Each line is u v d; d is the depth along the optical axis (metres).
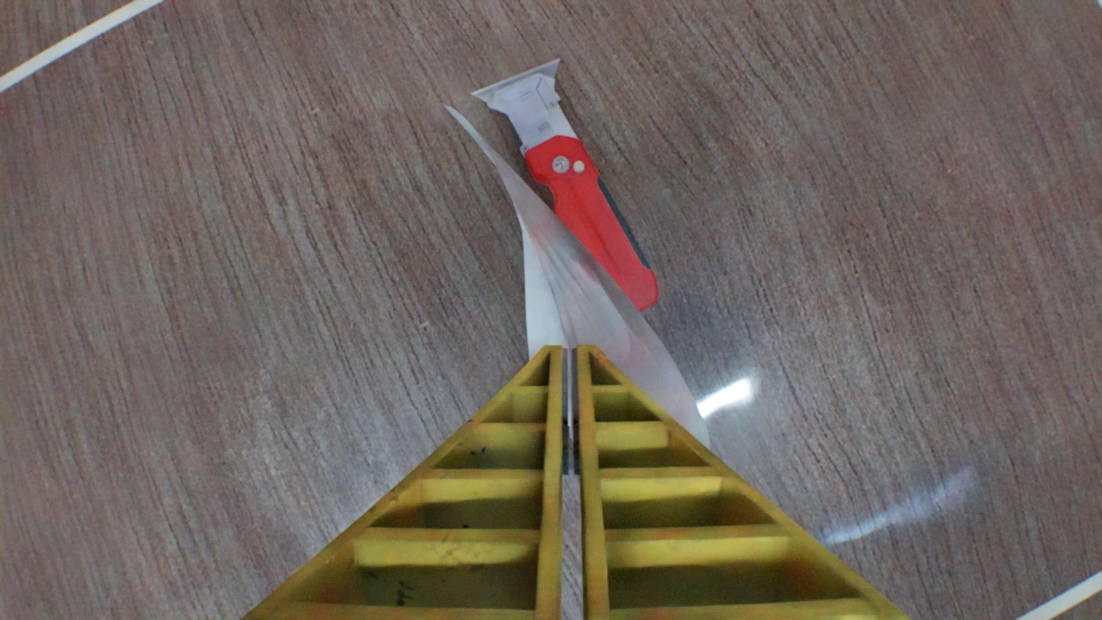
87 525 0.416
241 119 0.431
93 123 0.436
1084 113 0.410
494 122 0.424
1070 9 0.416
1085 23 0.415
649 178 0.418
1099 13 0.415
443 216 0.421
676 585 0.083
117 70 0.438
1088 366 0.399
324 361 0.417
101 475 0.418
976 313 0.404
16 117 0.440
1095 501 0.392
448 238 0.420
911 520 0.397
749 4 0.424
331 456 0.413
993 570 0.392
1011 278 0.405
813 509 0.400
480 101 0.425
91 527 0.416
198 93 0.434
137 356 0.422
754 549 0.081
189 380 0.420
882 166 0.413
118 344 0.424
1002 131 0.412
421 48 0.430
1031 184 0.409
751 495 0.088
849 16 0.421
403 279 0.419
